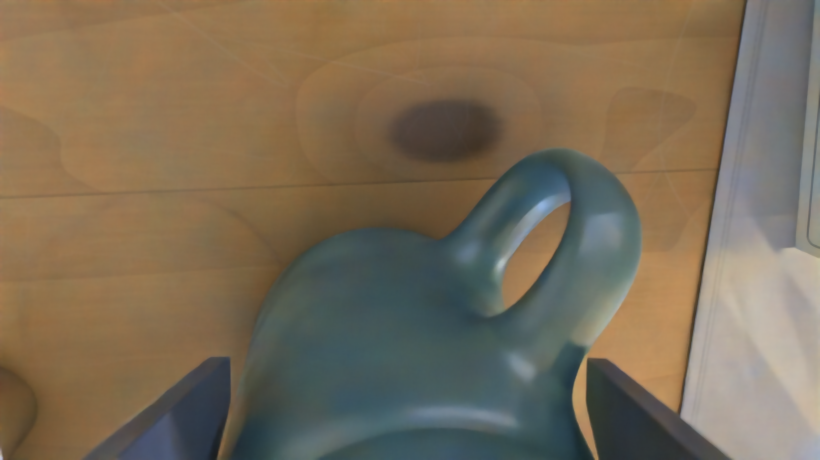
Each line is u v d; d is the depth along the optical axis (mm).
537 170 153
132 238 183
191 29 166
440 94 181
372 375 107
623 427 103
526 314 116
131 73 168
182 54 168
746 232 209
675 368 225
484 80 181
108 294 187
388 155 185
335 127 180
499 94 183
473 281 158
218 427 117
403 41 175
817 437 244
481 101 183
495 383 107
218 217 184
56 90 167
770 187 204
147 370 197
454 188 191
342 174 185
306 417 102
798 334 226
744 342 224
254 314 196
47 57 164
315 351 121
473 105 183
